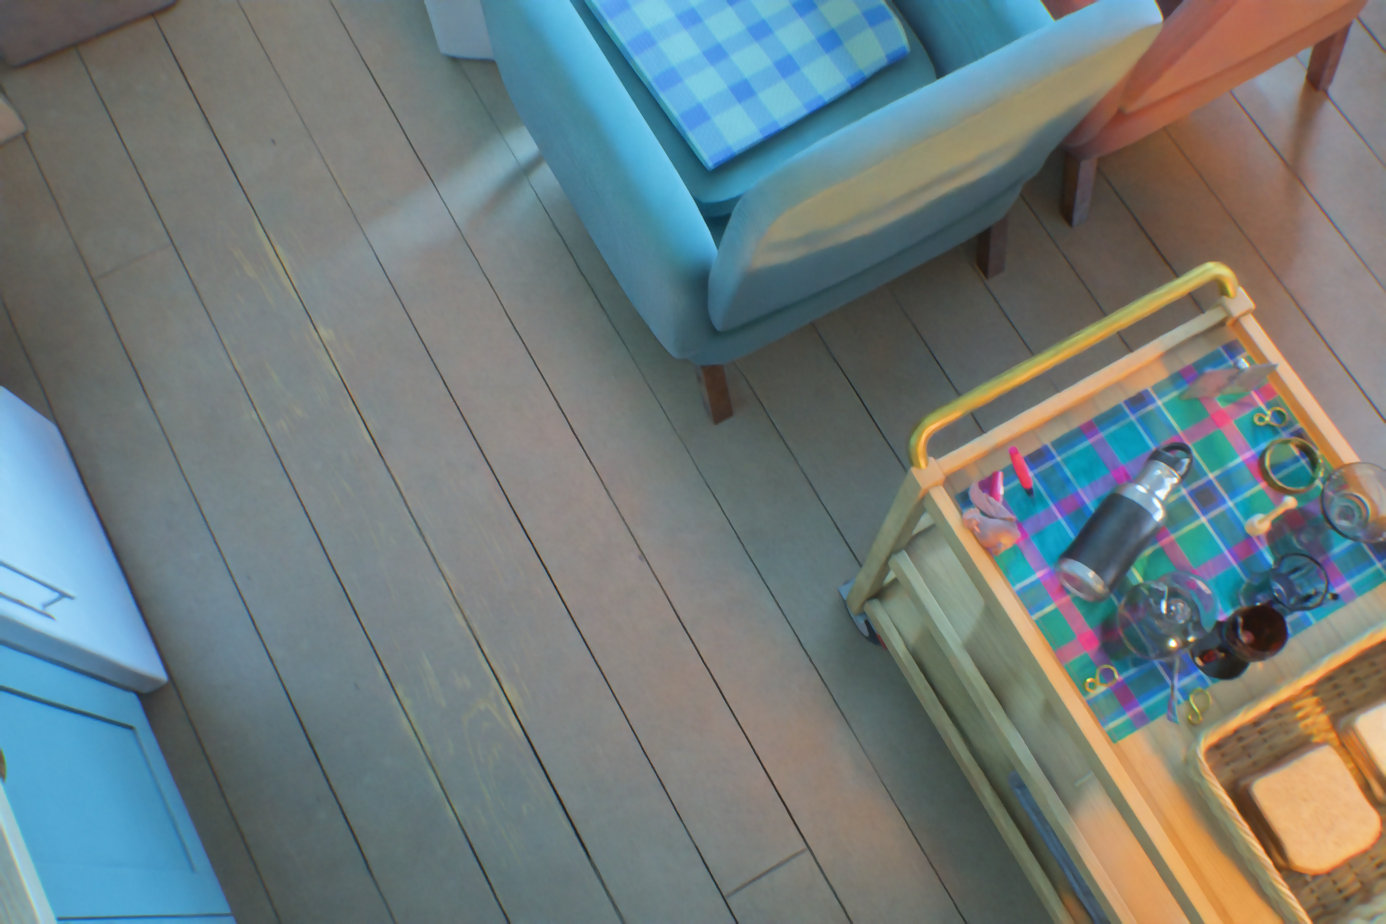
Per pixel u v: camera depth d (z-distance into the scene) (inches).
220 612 96.83
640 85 90.40
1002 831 83.36
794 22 90.54
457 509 99.11
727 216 91.60
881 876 91.47
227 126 108.61
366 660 95.81
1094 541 60.72
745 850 91.96
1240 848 58.36
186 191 106.86
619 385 102.02
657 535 98.55
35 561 79.84
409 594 97.22
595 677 95.45
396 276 104.69
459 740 94.14
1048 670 60.79
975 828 92.41
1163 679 61.51
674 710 94.77
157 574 97.65
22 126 107.35
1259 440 64.93
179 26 111.39
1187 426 65.14
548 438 100.76
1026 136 72.86
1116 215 106.31
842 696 95.08
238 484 99.68
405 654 95.93
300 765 93.63
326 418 101.21
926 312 103.83
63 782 71.28
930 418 62.57
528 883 91.31
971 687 73.45
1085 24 67.87
